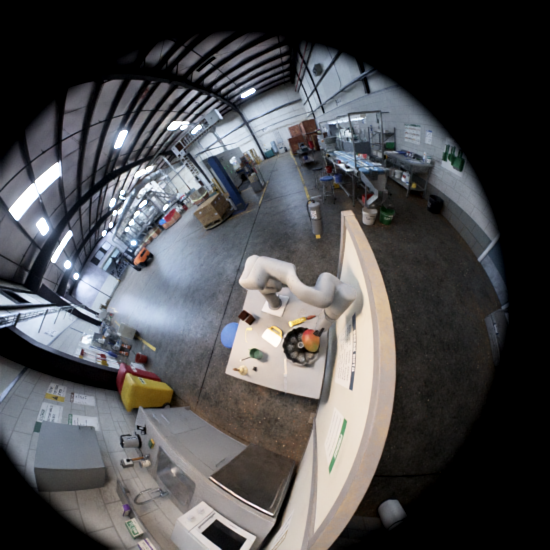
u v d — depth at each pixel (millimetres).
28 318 905
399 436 396
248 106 5542
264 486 484
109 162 4127
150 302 4688
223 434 1332
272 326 1027
